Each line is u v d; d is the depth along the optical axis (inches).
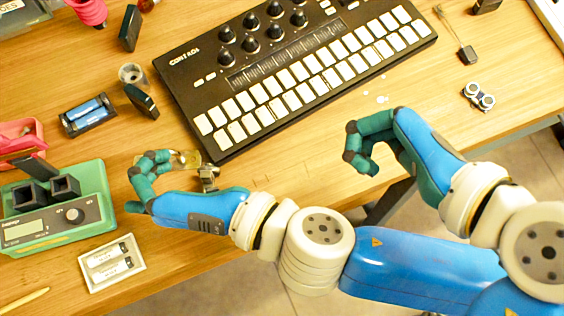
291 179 25.31
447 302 19.36
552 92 26.69
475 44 27.66
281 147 25.86
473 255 19.74
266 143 25.94
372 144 19.67
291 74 26.29
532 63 27.25
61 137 26.15
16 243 22.67
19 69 27.44
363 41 26.82
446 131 26.05
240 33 27.10
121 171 25.53
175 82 26.21
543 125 37.41
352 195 25.06
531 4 28.18
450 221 15.27
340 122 26.27
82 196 23.40
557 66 27.18
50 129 26.30
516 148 63.32
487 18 28.18
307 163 25.57
